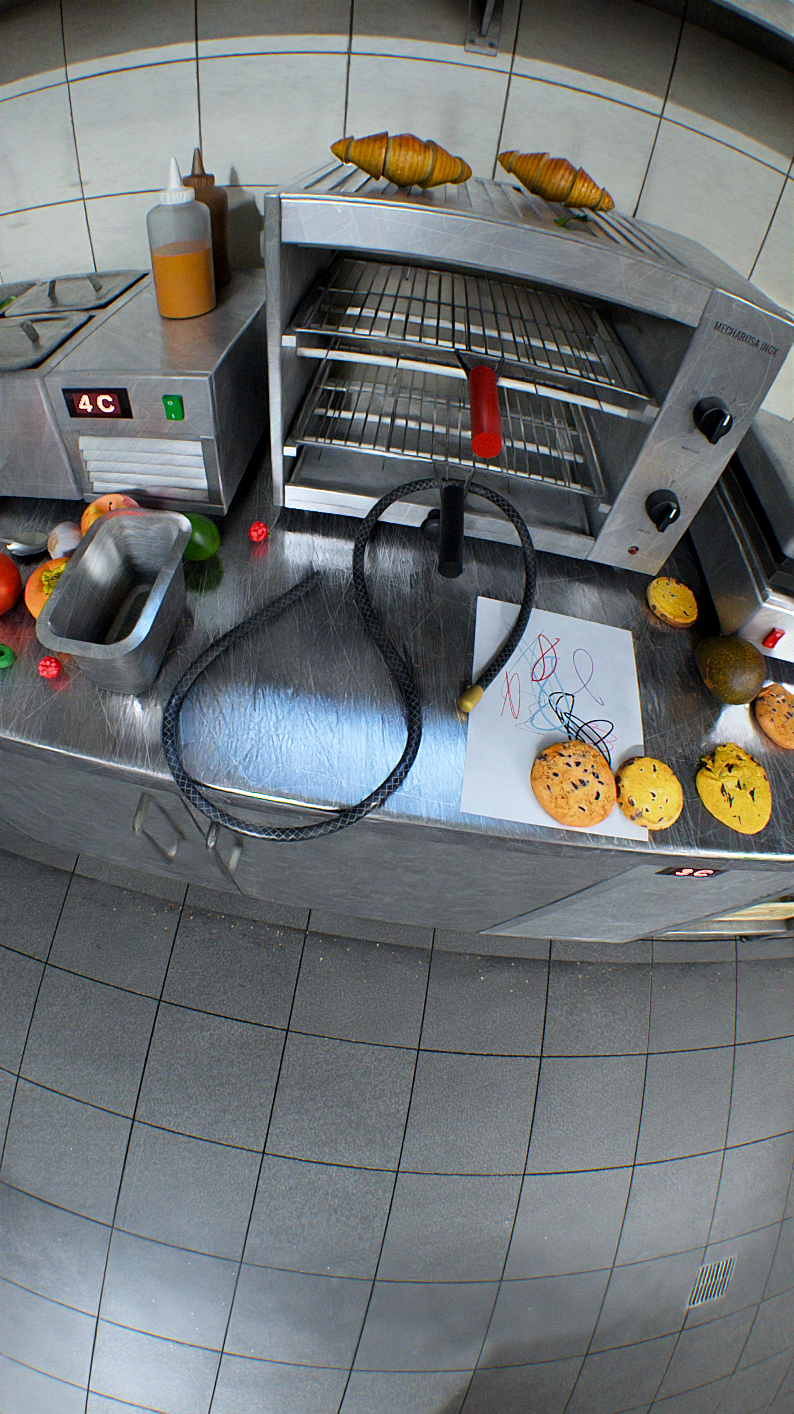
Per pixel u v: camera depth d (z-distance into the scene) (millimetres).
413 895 784
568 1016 1086
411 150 331
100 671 468
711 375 382
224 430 548
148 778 478
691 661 564
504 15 320
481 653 554
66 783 607
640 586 622
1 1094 910
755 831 449
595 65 347
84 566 478
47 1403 384
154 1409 444
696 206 464
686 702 534
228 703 512
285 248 391
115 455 566
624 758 495
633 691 537
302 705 515
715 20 204
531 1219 810
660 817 450
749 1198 742
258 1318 663
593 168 471
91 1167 848
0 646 517
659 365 428
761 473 493
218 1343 609
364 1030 1076
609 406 506
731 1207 739
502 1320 648
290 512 655
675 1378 412
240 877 897
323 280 543
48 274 701
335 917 1215
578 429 608
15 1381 410
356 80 432
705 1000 1081
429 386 733
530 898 706
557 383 677
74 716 496
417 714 500
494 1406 470
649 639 578
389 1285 726
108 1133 901
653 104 367
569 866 546
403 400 740
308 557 616
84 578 482
